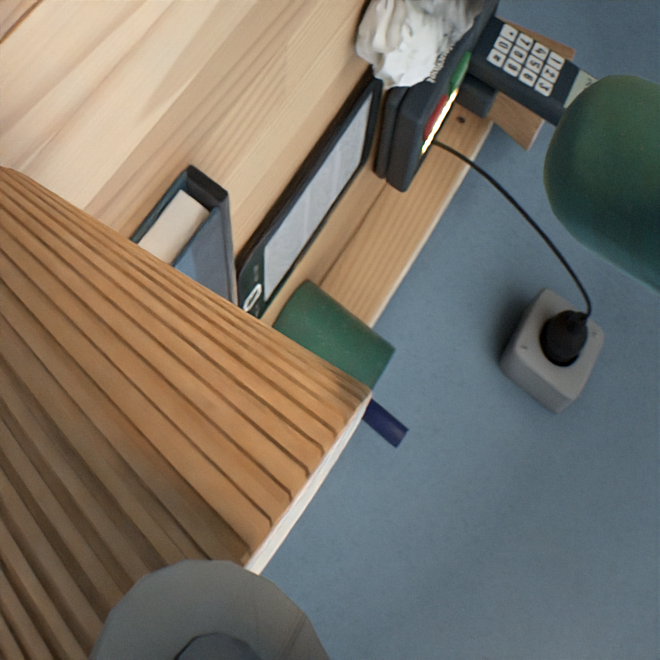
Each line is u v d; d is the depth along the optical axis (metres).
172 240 0.286
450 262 0.668
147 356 0.119
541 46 0.528
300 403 0.113
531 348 0.571
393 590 0.549
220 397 0.114
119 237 0.156
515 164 0.695
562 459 0.555
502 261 0.653
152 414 0.112
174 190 0.292
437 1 0.350
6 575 0.107
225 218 0.296
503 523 0.547
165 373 0.117
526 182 0.683
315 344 0.570
